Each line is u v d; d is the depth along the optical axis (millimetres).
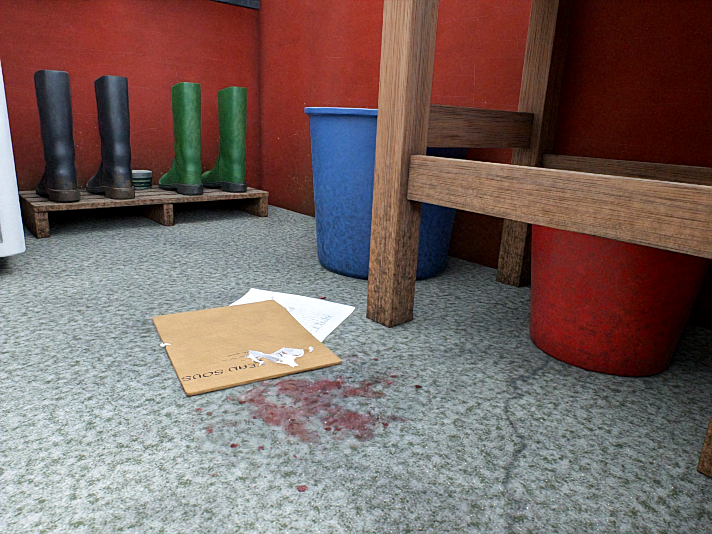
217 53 1821
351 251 1104
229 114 1624
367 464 517
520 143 1021
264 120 1965
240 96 1614
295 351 734
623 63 973
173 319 845
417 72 765
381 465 517
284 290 1027
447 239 1163
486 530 440
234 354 731
